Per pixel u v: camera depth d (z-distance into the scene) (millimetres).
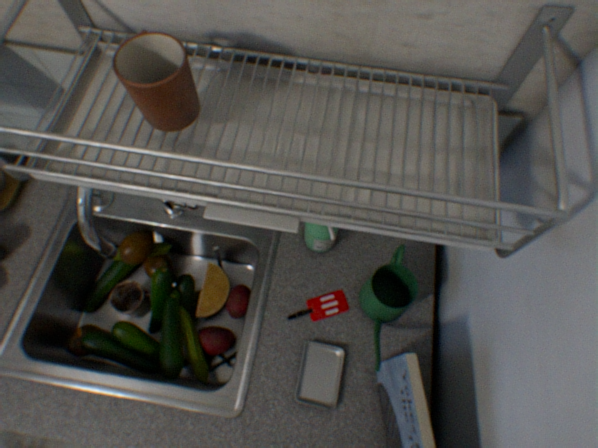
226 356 992
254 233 942
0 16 604
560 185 376
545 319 490
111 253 686
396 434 684
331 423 782
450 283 849
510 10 457
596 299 410
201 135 550
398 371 636
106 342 909
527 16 461
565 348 445
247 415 786
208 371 915
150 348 927
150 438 769
